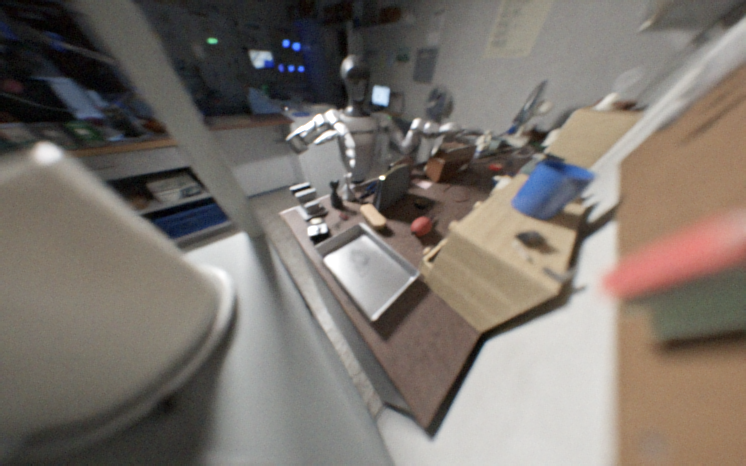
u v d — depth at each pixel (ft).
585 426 0.374
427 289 1.371
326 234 1.663
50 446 0.432
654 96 2.479
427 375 0.977
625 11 4.028
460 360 1.039
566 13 4.603
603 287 0.341
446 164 2.546
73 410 0.417
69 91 5.511
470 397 0.842
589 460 0.331
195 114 0.637
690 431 0.230
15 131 2.562
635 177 0.932
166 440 0.473
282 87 14.463
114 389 0.453
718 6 2.112
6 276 0.295
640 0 3.858
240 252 0.990
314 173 6.483
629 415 0.289
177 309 0.547
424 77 7.796
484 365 0.955
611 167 1.678
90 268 0.383
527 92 5.746
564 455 0.369
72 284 0.358
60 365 0.364
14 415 0.355
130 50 0.490
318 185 6.902
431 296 1.330
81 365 0.388
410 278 1.425
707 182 0.502
